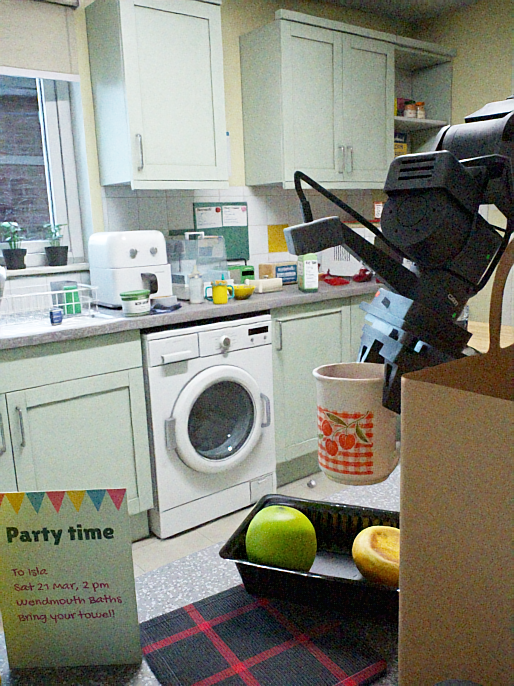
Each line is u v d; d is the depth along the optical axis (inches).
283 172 114.82
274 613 20.73
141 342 90.25
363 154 127.08
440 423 13.92
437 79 144.60
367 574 21.32
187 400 92.84
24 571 18.16
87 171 104.11
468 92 139.72
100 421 87.31
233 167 122.14
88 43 100.75
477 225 19.64
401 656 16.01
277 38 110.39
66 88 104.53
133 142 95.15
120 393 88.67
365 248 20.02
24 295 83.10
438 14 142.23
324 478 116.91
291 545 20.85
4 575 18.18
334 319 113.84
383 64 127.14
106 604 18.41
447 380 15.95
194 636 19.74
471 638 14.15
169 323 90.60
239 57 119.51
